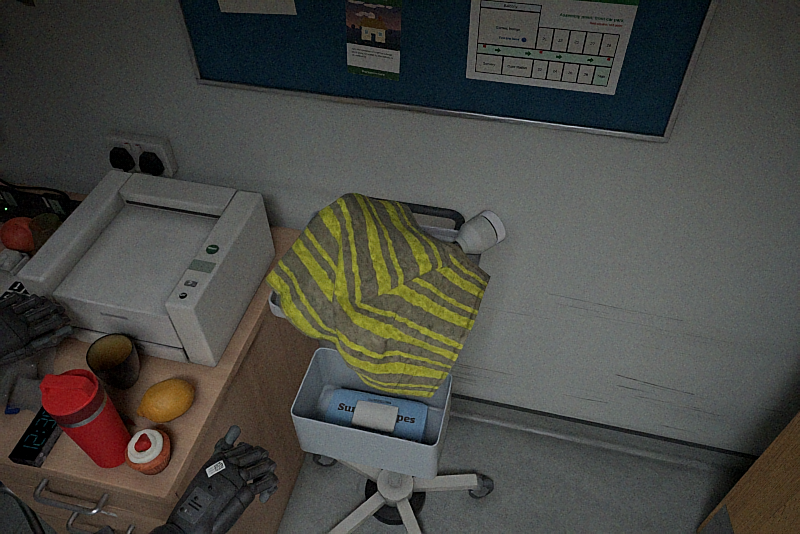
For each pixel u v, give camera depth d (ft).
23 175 5.471
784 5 3.085
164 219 4.364
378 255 3.235
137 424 3.836
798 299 4.385
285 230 4.989
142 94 4.482
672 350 5.076
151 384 4.029
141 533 4.306
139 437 3.525
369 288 3.172
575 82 3.580
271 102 4.256
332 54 3.833
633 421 5.920
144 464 3.479
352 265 3.139
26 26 4.298
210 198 4.310
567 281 4.801
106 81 4.476
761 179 3.789
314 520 5.839
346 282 3.120
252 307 4.453
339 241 3.214
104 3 4.014
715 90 3.466
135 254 4.136
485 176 4.269
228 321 4.157
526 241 4.606
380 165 4.421
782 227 3.996
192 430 3.803
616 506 5.895
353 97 4.016
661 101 3.544
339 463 6.217
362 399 4.181
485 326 5.434
